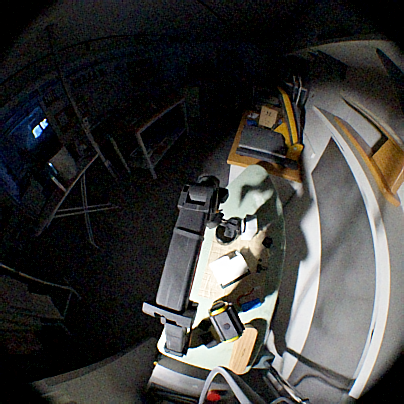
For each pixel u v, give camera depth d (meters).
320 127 0.647
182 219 0.251
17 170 2.024
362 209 0.277
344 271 0.291
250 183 0.788
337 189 0.466
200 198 0.266
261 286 0.482
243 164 1.030
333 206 0.484
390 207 0.097
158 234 1.600
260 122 1.409
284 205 1.230
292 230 0.937
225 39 2.653
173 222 1.679
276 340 0.468
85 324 0.873
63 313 0.865
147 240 1.561
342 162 0.430
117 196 1.975
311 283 0.477
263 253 0.562
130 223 1.698
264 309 0.425
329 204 0.522
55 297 0.974
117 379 0.193
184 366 0.331
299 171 0.967
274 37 1.556
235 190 0.765
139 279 1.299
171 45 3.188
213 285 0.506
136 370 0.340
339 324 0.176
